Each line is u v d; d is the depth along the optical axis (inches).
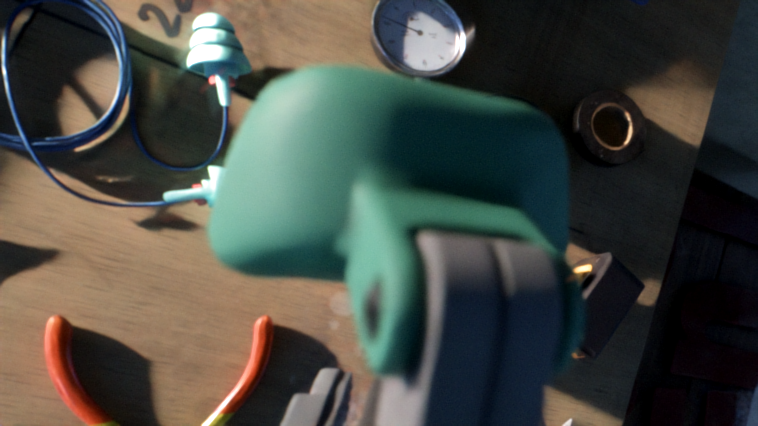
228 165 4.68
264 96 4.59
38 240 14.03
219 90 15.12
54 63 14.28
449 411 3.66
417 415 3.59
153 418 14.94
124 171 14.84
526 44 20.12
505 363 3.76
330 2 17.25
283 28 16.65
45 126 14.16
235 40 15.31
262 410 16.07
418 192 4.57
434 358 3.53
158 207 15.15
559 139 5.47
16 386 13.75
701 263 41.30
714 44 24.02
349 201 4.42
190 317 15.38
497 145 4.92
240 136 4.67
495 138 4.91
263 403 16.09
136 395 14.80
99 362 14.48
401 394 3.89
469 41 19.18
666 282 39.84
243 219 4.43
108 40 14.79
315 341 16.74
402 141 4.54
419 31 17.63
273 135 4.40
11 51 13.91
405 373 3.69
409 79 4.73
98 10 14.46
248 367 15.74
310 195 4.37
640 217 22.04
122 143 14.85
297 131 4.37
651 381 38.99
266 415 16.11
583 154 20.77
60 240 14.22
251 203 4.41
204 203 15.04
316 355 16.74
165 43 15.34
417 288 3.53
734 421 41.60
